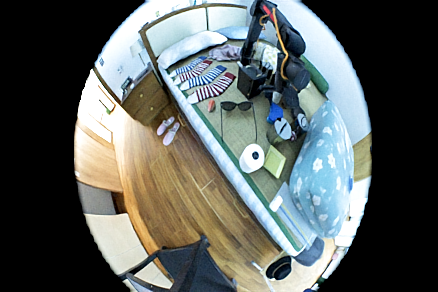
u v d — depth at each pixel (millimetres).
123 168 838
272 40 741
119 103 609
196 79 458
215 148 373
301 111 383
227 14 511
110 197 600
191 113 414
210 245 623
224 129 386
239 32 582
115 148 919
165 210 749
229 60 528
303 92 476
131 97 535
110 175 594
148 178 822
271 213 302
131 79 535
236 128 387
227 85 443
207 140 384
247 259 623
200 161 871
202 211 761
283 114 411
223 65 508
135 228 644
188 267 267
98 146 447
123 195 742
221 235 704
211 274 438
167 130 957
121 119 1072
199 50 549
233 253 650
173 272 410
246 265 600
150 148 907
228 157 363
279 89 248
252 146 257
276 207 261
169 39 495
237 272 574
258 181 335
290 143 372
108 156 669
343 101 314
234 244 678
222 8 405
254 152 249
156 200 769
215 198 791
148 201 759
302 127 304
